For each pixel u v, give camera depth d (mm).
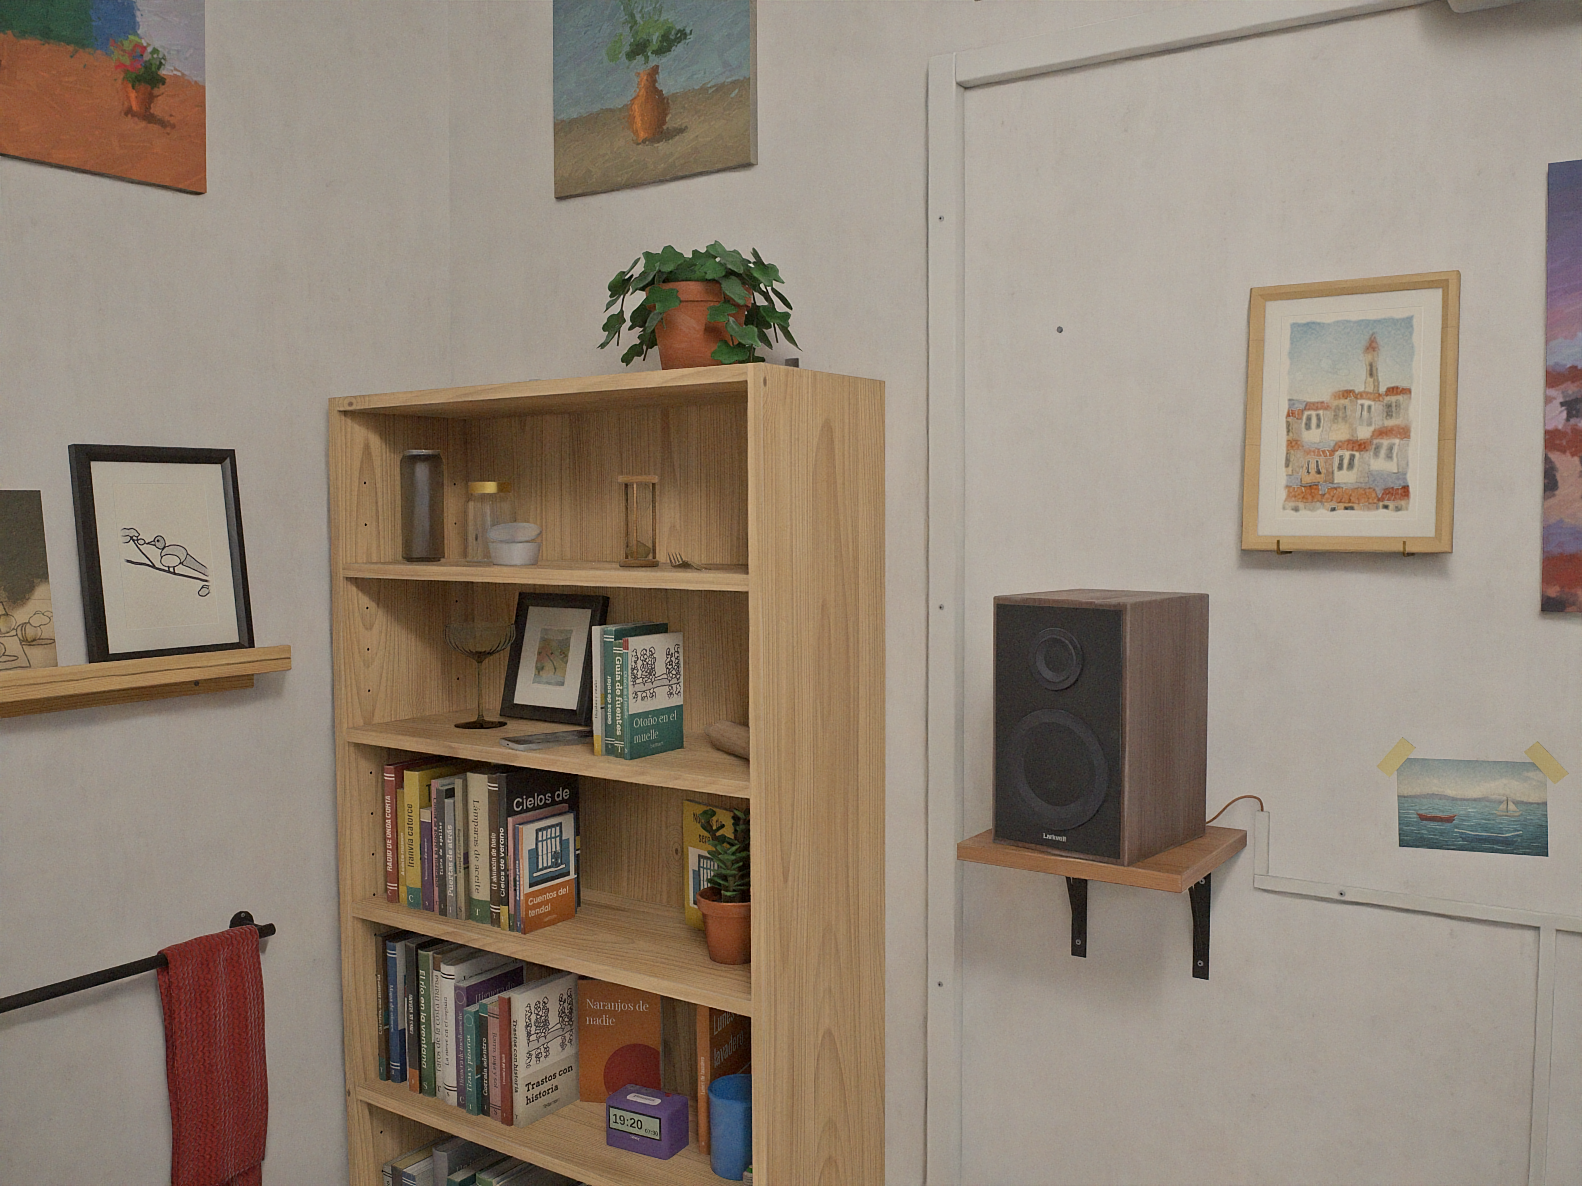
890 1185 1910
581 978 2053
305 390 2091
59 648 1785
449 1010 2036
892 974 1893
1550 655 1420
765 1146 1665
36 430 1752
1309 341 1527
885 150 1840
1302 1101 1585
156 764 1903
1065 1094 1754
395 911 2052
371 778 2127
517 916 1948
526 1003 1970
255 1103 1962
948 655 1787
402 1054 2126
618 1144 1904
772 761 1656
